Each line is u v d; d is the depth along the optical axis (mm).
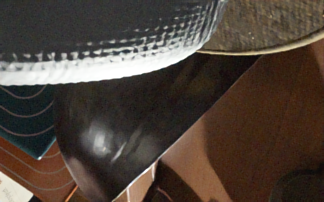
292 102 431
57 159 512
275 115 456
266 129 479
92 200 341
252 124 485
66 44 65
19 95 432
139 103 293
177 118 289
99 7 65
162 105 290
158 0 68
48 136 421
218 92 288
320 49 372
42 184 504
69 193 502
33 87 434
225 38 203
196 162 599
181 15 71
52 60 66
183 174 640
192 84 289
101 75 71
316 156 468
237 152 535
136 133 293
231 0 186
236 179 578
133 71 73
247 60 293
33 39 63
